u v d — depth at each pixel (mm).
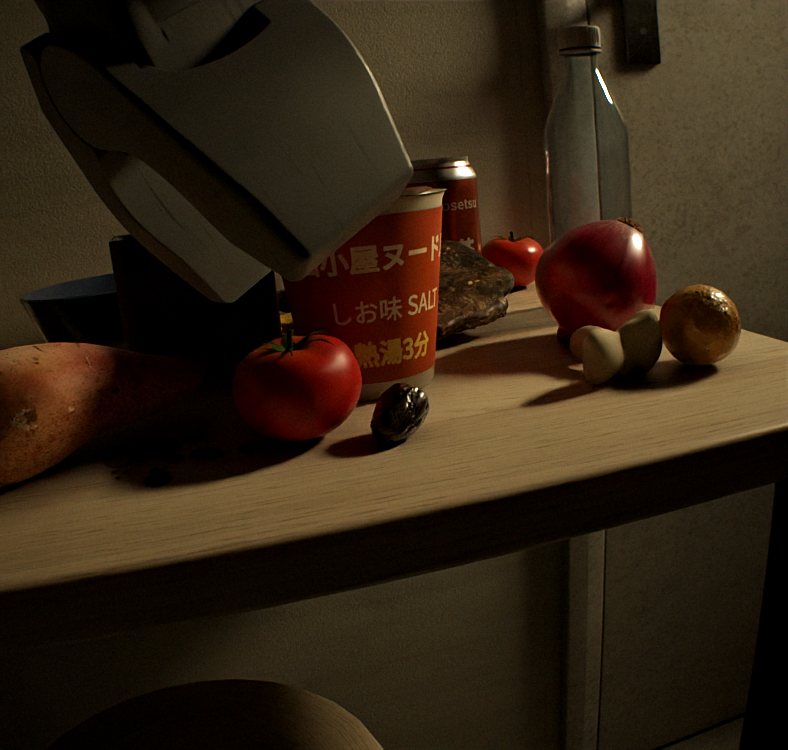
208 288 299
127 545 261
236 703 585
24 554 259
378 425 330
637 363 393
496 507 278
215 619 774
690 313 383
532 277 667
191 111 224
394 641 839
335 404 328
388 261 372
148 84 223
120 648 754
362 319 381
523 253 655
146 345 442
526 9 697
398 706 866
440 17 679
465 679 881
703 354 387
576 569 865
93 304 457
